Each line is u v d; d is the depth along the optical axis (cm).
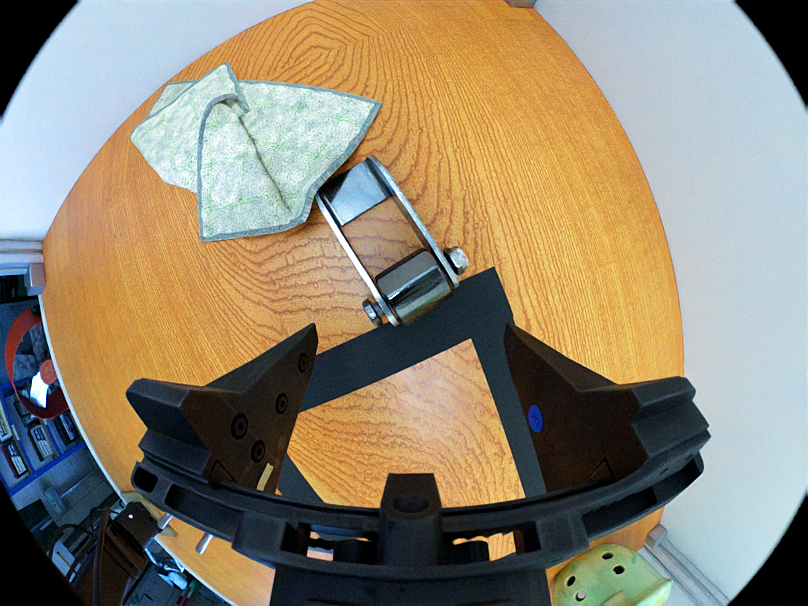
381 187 19.1
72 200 16.1
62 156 10.7
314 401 20.4
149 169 17.5
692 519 18.0
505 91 19.4
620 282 21.5
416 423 21.1
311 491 21.1
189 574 104.6
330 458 20.9
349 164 19.2
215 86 16.7
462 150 19.6
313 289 19.8
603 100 20.0
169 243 18.5
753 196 8.3
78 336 17.8
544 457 8.6
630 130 19.5
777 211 6.0
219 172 17.2
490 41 18.8
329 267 19.7
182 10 8.9
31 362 45.2
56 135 7.7
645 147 18.8
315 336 12.5
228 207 17.9
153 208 18.0
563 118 19.9
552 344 21.4
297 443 20.6
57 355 17.4
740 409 13.0
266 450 8.1
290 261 19.5
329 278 19.8
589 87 19.7
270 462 8.2
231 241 19.0
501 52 19.0
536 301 21.0
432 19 18.2
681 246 19.7
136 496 19.1
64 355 17.6
